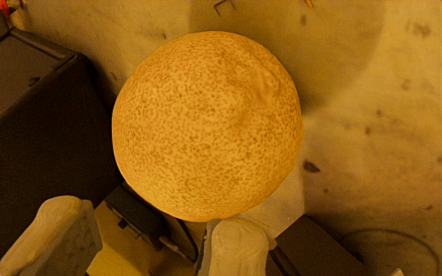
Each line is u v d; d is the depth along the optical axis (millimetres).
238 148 89
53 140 228
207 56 90
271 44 123
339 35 100
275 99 97
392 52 90
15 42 276
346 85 113
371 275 117
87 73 230
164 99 90
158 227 471
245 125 91
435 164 105
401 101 100
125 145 102
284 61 125
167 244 488
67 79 216
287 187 190
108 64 231
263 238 60
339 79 113
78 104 236
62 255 56
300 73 124
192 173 92
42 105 207
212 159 89
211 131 86
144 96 94
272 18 113
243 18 122
